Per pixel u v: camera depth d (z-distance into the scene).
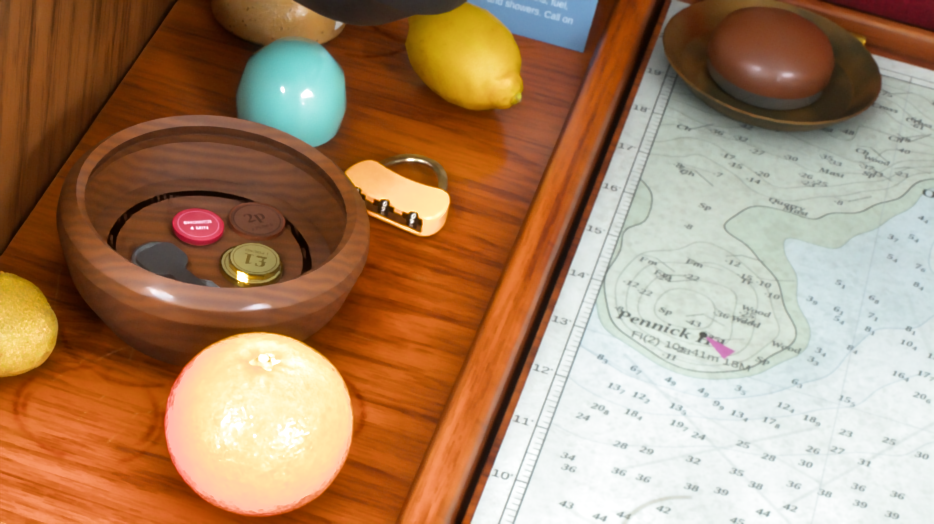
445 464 1.007
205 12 1.286
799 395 1.084
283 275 1.080
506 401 1.099
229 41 1.267
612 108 1.218
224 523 1.001
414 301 1.117
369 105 1.232
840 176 1.213
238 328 1.027
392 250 1.144
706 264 1.151
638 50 1.282
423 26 1.221
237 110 1.201
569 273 1.139
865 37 1.307
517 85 1.207
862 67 1.267
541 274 1.110
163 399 1.055
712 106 1.239
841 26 1.310
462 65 1.205
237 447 0.957
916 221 1.189
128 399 1.054
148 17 1.253
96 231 1.050
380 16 1.048
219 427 0.959
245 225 1.102
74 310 1.096
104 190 1.106
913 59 1.302
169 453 0.991
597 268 1.143
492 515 1.013
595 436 1.054
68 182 1.075
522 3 1.287
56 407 1.047
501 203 1.177
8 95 1.066
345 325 1.101
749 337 1.112
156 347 1.050
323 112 1.180
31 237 1.133
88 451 1.028
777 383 1.089
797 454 1.054
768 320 1.122
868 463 1.052
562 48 1.284
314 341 1.091
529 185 1.190
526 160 1.206
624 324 1.113
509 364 1.063
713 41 1.255
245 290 1.023
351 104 1.232
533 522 1.012
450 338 1.099
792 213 1.186
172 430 0.979
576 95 1.225
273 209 1.113
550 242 1.126
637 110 1.244
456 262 1.141
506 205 1.177
